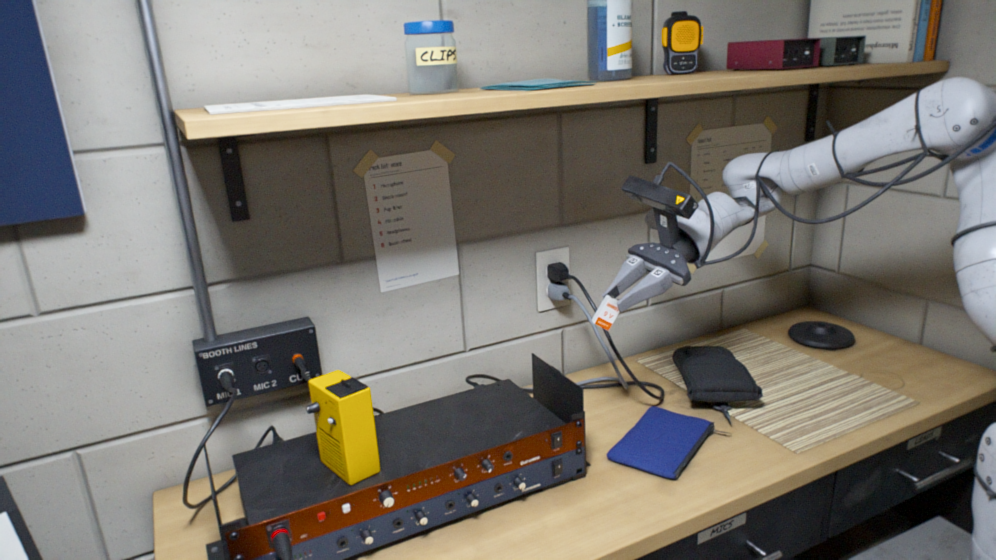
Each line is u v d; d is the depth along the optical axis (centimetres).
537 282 124.2
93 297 92.2
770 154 107.5
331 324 108.6
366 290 109.9
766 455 103.5
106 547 101.6
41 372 91.7
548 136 117.8
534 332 127.3
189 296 97.8
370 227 107.4
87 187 88.6
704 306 146.0
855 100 141.0
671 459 101.2
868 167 141.2
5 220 82.6
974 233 80.9
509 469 93.0
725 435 109.3
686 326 145.0
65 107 85.2
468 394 106.5
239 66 93.0
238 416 105.6
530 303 125.1
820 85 144.6
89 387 94.9
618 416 116.6
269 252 101.3
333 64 98.5
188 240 93.7
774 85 105.1
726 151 137.2
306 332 102.1
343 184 103.7
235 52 92.3
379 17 99.7
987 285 78.1
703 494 95.2
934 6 119.8
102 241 90.9
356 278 108.5
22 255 87.2
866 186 142.4
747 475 98.9
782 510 102.5
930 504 140.5
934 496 139.4
